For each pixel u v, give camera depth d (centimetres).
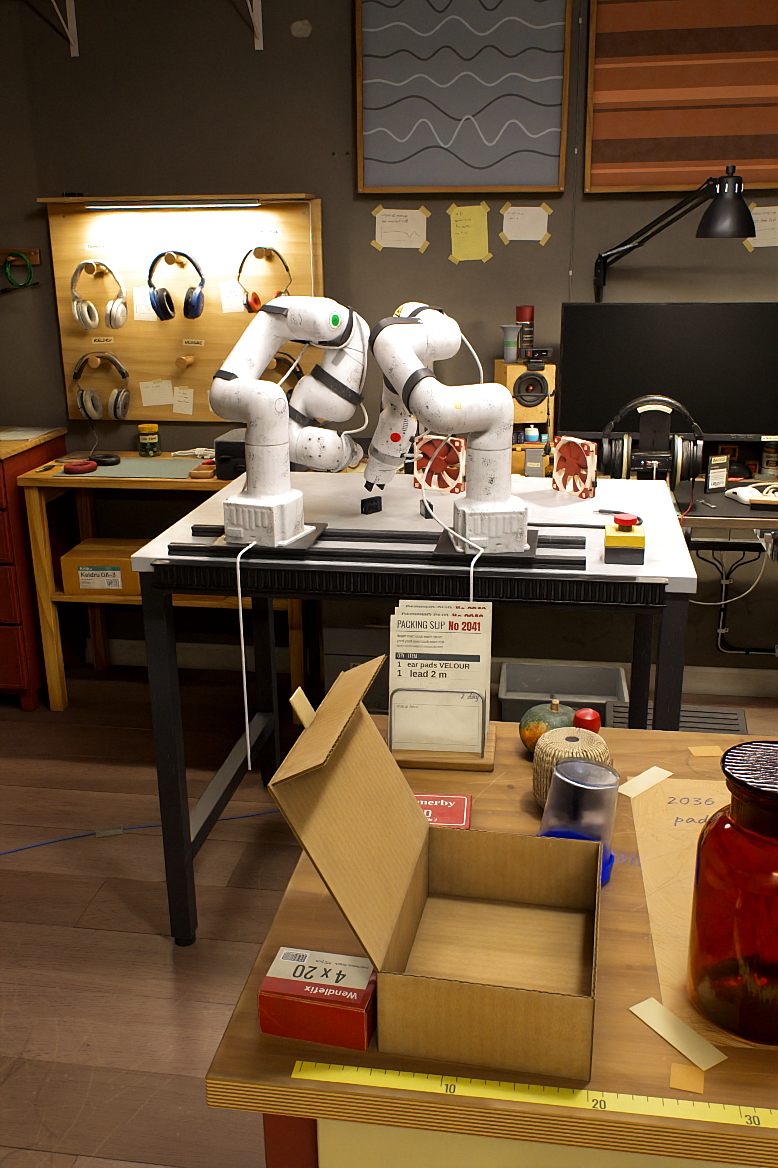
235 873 252.8
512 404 189.2
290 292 325.3
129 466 326.3
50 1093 188.9
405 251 319.8
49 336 344.0
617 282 313.5
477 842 93.3
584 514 225.8
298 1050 78.0
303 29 305.5
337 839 77.9
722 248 306.6
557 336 320.7
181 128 318.6
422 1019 75.9
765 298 308.9
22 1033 203.1
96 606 363.3
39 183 329.7
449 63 296.7
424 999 75.4
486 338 323.9
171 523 357.3
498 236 314.6
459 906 93.7
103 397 344.1
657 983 84.4
